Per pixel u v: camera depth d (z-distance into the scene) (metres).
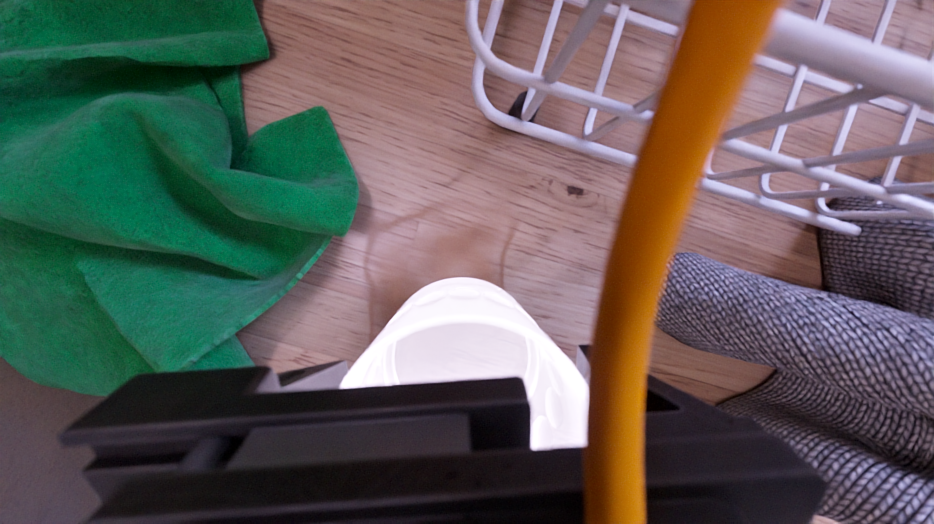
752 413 0.179
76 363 0.176
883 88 0.065
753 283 0.162
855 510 0.135
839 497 0.139
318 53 0.176
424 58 0.178
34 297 0.162
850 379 0.140
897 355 0.132
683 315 0.177
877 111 0.188
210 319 0.143
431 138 0.181
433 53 0.178
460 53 0.178
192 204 0.159
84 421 0.065
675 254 0.186
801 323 0.148
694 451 0.051
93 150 0.129
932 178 0.192
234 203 0.144
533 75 0.108
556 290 0.190
